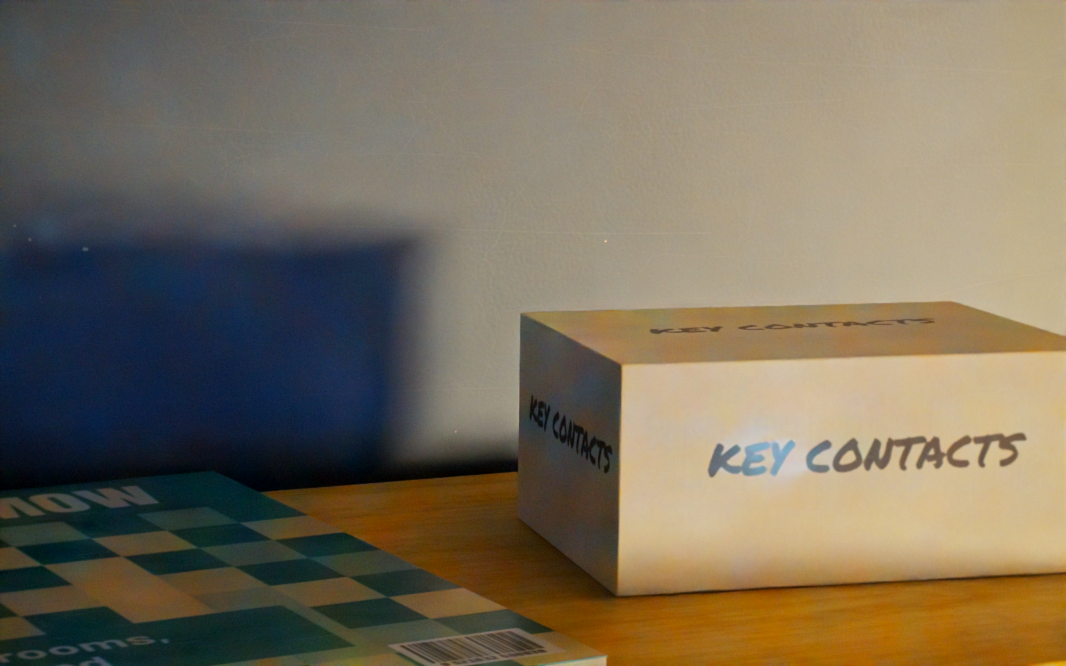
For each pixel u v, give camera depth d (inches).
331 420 40.29
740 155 42.63
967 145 44.44
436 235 40.58
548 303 41.56
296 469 40.17
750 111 42.59
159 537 34.13
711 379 32.98
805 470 33.52
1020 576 34.56
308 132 39.46
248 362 39.59
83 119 37.99
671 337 34.91
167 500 36.37
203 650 28.78
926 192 44.23
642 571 33.12
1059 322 45.77
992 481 34.26
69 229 38.14
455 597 31.22
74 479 38.72
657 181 42.06
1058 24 44.84
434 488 39.50
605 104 41.47
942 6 43.82
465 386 41.16
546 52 40.91
